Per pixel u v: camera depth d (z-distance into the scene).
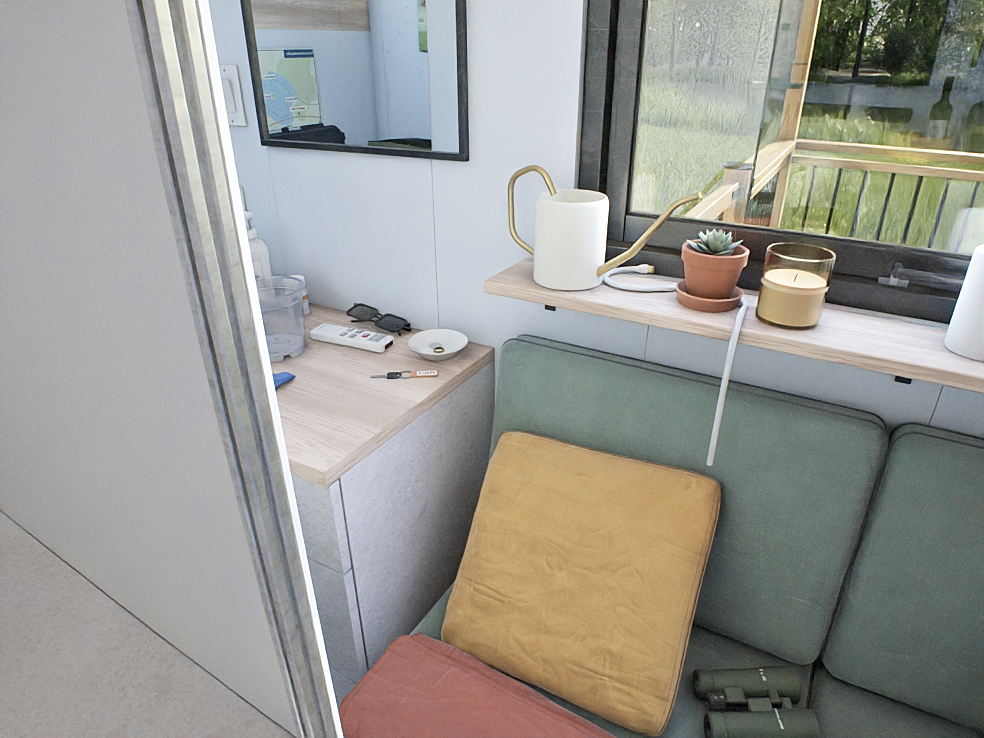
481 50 0.946
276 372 1.076
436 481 1.088
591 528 0.904
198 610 0.519
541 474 0.956
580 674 0.860
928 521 0.793
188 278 0.291
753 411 0.877
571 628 0.885
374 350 1.141
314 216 1.263
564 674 0.873
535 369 1.032
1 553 0.707
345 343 1.163
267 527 0.354
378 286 1.251
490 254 1.087
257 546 0.367
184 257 0.286
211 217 0.282
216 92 0.264
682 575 0.855
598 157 0.939
